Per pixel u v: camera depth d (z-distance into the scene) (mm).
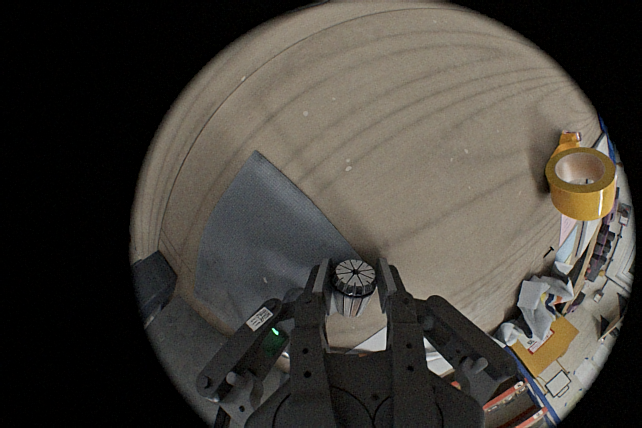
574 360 489
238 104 54
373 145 90
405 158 96
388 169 98
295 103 67
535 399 512
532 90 71
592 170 64
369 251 120
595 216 64
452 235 126
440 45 55
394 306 72
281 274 114
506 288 181
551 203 137
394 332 53
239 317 126
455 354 59
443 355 66
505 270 163
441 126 89
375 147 90
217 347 115
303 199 95
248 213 89
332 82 65
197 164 62
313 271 97
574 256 235
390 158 95
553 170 101
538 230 150
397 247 122
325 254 113
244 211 88
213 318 123
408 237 120
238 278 107
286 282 117
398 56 61
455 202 115
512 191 119
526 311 201
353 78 66
